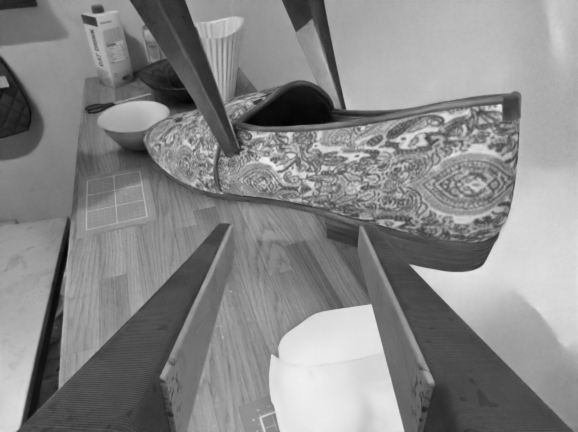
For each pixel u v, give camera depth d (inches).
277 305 20.75
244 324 19.80
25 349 23.52
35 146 48.16
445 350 2.45
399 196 6.59
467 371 2.27
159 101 40.34
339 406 11.06
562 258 12.67
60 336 57.63
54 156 49.84
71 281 21.70
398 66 18.77
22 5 38.29
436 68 16.35
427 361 2.40
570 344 13.01
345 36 22.85
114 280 21.83
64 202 54.42
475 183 6.09
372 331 12.15
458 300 18.31
